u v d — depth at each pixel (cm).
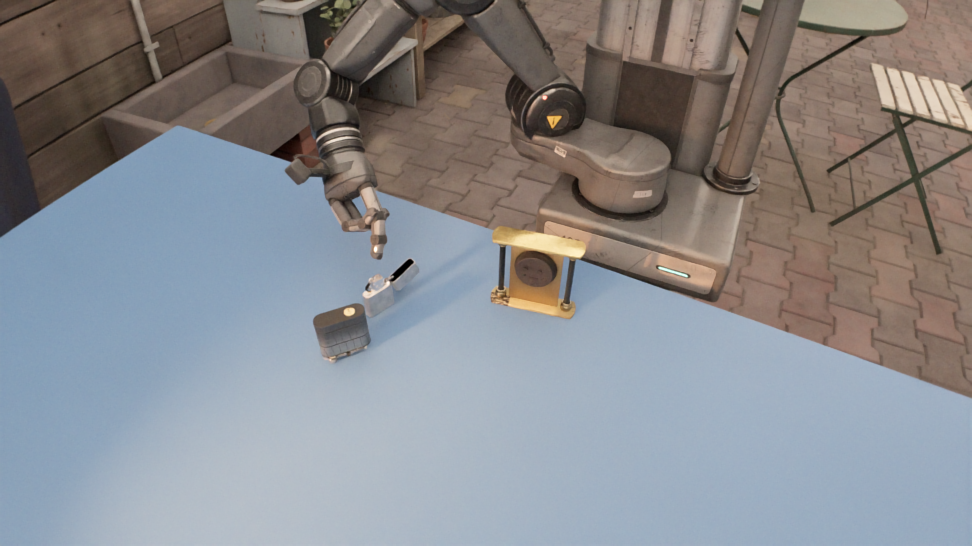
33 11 150.9
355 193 75.7
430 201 211.7
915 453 60.4
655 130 93.1
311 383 67.6
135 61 188.4
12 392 65.0
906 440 61.7
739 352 71.4
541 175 224.3
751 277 184.5
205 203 92.9
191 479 58.2
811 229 203.0
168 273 80.8
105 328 73.1
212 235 87.0
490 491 58.3
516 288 76.2
